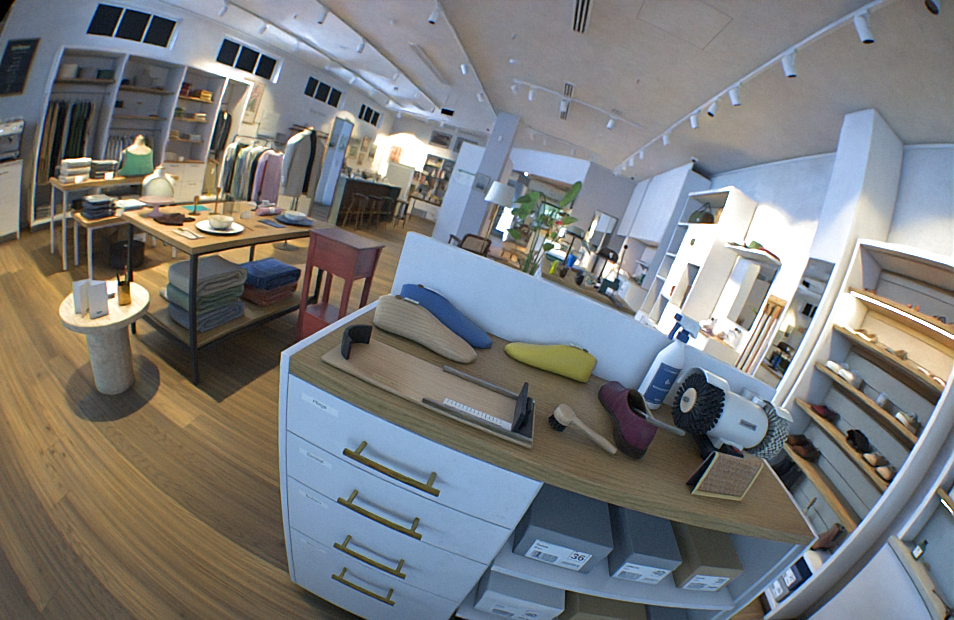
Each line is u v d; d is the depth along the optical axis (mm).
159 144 3055
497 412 584
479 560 605
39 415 610
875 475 910
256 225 1667
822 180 2065
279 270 2081
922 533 549
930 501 521
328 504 623
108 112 1873
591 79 3406
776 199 2822
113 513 640
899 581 458
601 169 7932
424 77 5346
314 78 6061
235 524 938
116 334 987
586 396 786
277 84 5033
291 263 3434
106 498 659
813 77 1272
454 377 640
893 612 392
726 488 551
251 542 913
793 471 1638
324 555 704
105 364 959
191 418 1225
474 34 3140
